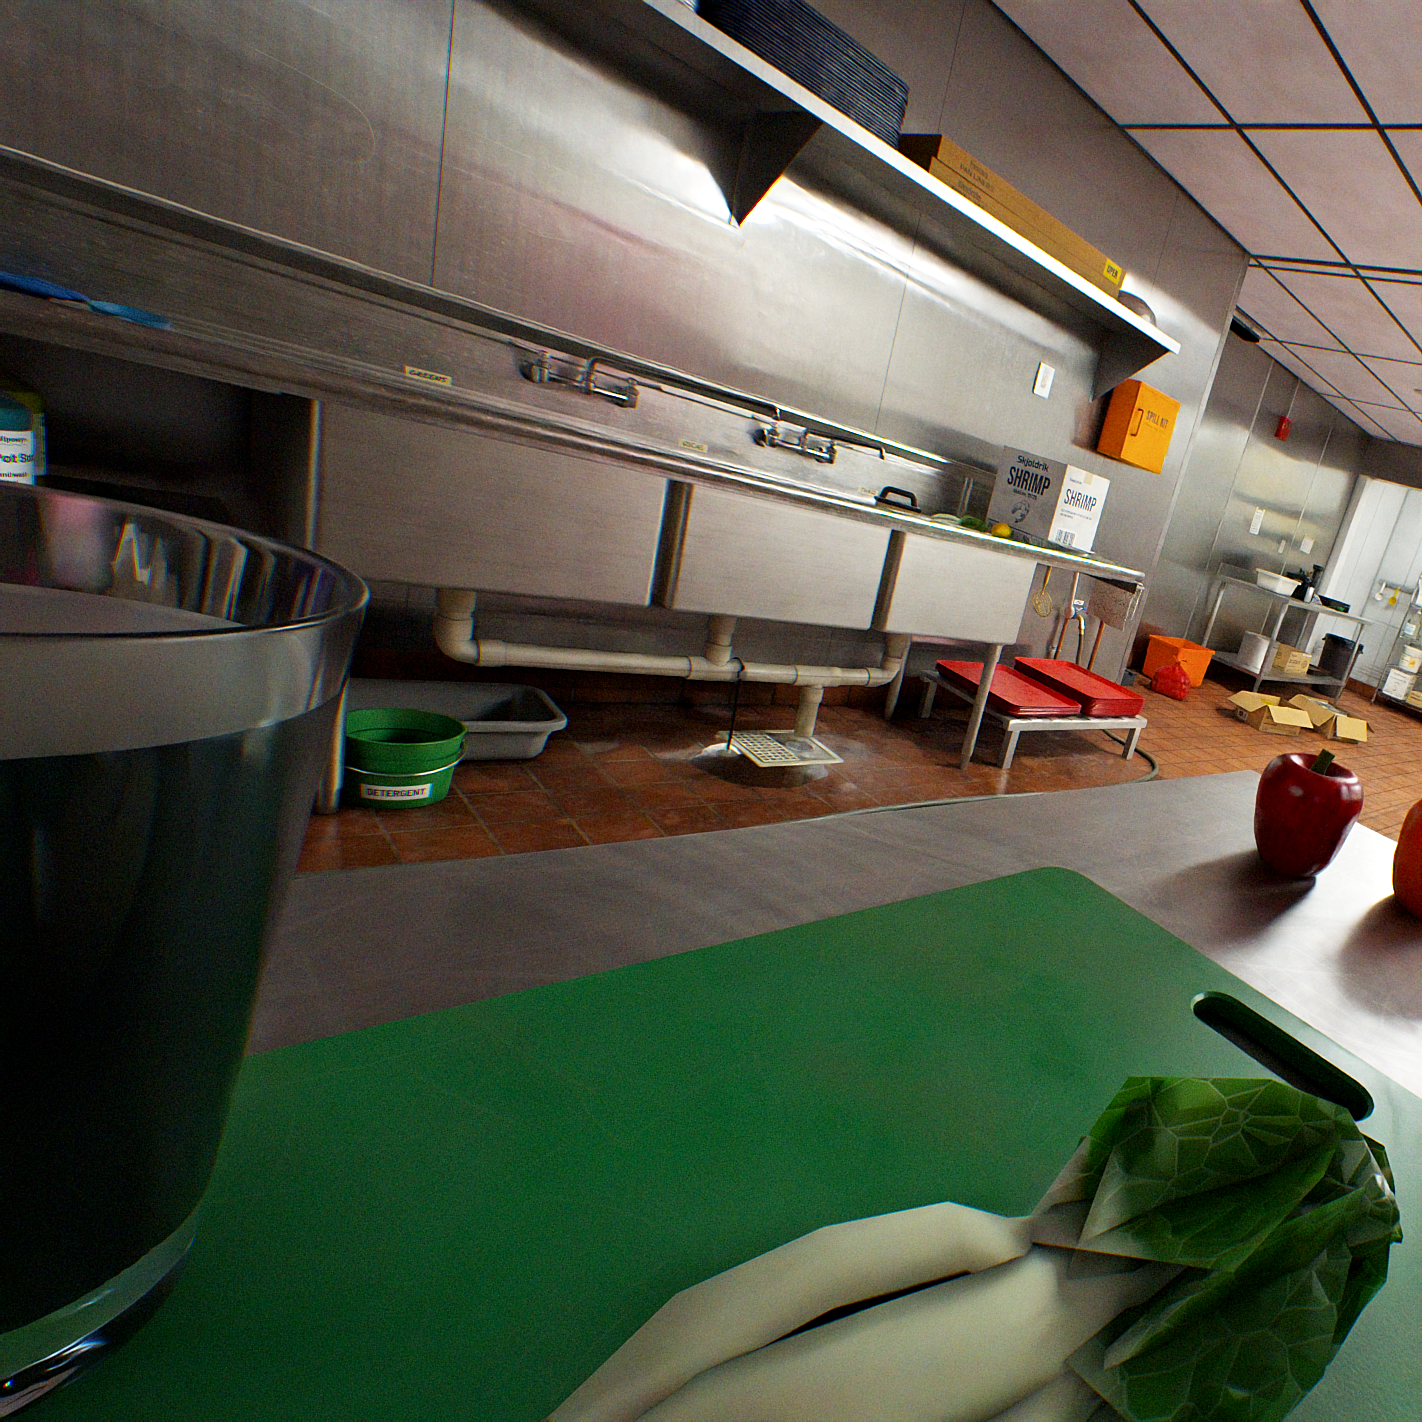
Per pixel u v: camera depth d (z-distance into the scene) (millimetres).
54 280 1536
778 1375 137
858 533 2317
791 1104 245
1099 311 3372
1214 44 2523
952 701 3786
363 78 1758
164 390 1715
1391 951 526
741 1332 144
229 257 1685
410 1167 192
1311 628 8282
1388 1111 338
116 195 1573
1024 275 3195
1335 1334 196
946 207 2653
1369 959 504
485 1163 199
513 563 1723
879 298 2803
